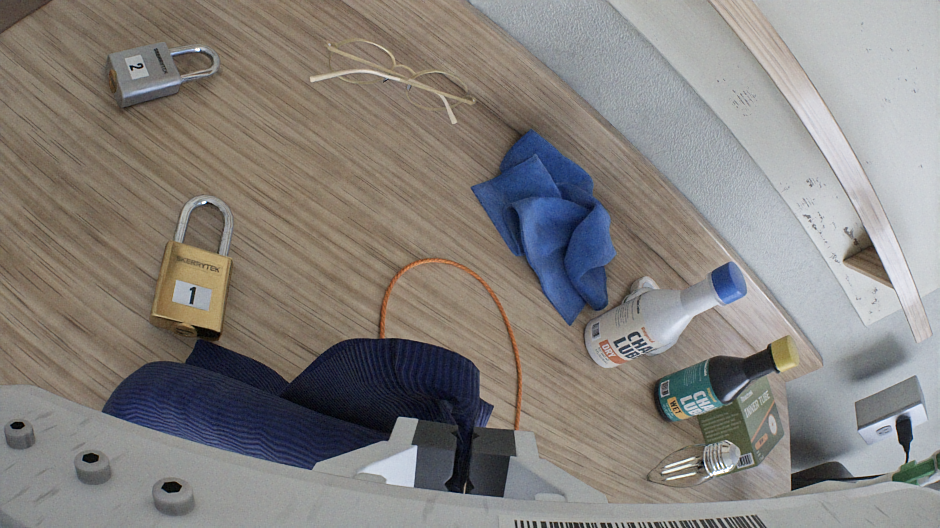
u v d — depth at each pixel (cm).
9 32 22.4
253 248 29.5
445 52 46.4
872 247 48.0
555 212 45.6
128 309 23.2
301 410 16.1
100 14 27.9
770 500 7.5
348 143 37.5
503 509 7.2
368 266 34.0
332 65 40.0
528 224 43.2
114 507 5.3
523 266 43.3
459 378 13.3
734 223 54.9
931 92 33.3
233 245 28.7
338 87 39.3
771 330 62.8
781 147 44.2
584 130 49.2
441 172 42.2
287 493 6.8
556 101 47.6
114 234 24.2
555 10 43.0
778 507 7.1
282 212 31.7
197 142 29.7
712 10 37.0
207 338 25.1
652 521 6.9
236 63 34.1
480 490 11.0
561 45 45.4
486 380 35.8
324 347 29.7
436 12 43.5
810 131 33.1
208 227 28.1
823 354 66.9
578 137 49.9
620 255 53.4
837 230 48.8
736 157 48.8
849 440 83.6
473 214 42.3
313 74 38.3
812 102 31.4
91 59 26.5
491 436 11.8
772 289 60.5
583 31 43.8
